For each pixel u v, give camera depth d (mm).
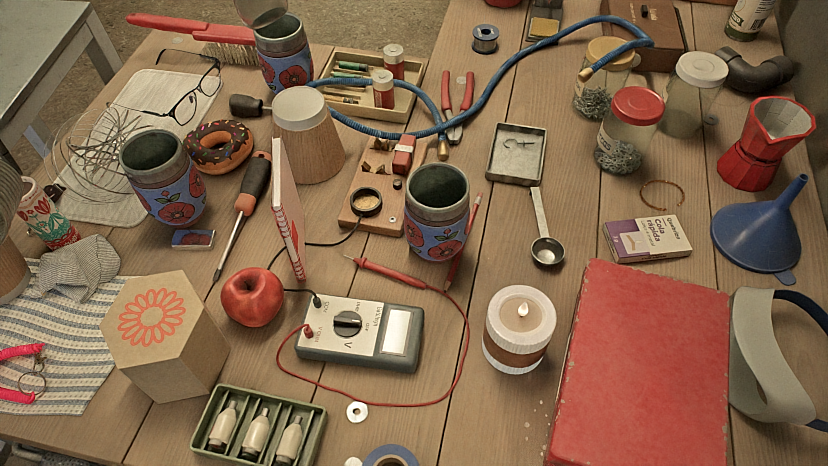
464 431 616
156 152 741
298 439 592
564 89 946
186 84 955
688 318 610
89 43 1124
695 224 778
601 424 545
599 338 597
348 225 772
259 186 797
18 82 949
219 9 2632
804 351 667
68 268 707
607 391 564
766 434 611
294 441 588
